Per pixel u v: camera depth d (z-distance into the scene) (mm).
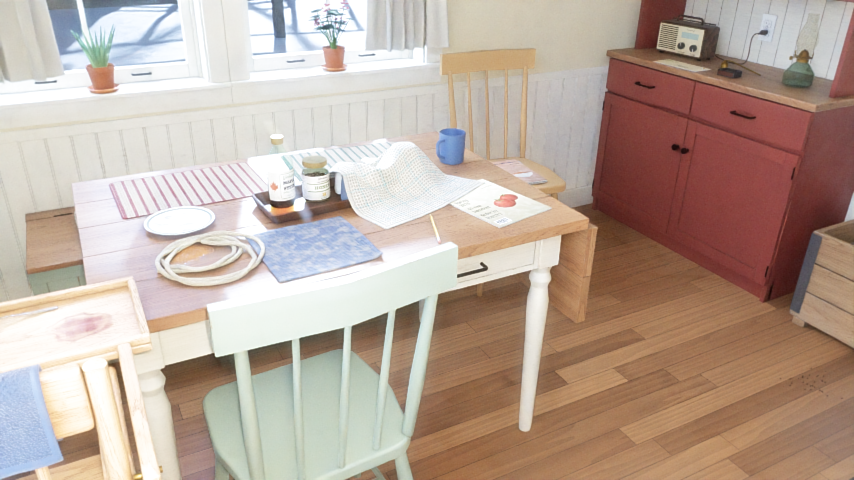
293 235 1660
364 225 1727
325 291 1091
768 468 2011
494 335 2611
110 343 1164
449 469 1986
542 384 2348
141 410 1016
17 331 1220
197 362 2427
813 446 2097
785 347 2572
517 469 1991
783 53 2994
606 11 3324
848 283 2492
